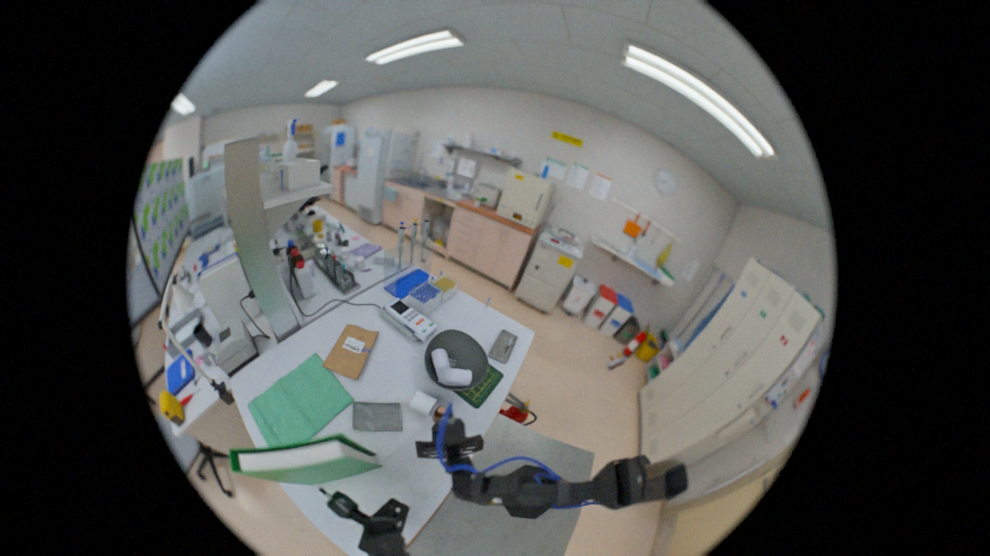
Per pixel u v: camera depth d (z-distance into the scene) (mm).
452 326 817
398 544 82
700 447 460
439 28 695
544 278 2095
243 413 204
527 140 2087
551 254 1955
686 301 1793
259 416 238
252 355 377
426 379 592
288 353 455
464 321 859
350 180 3025
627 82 768
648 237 1854
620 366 1840
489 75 1565
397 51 994
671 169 1384
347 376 495
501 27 639
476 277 2603
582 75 992
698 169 1166
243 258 286
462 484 221
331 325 625
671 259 1771
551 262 1988
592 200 2046
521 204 1983
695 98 396
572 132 1801
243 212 246
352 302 753
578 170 1976
